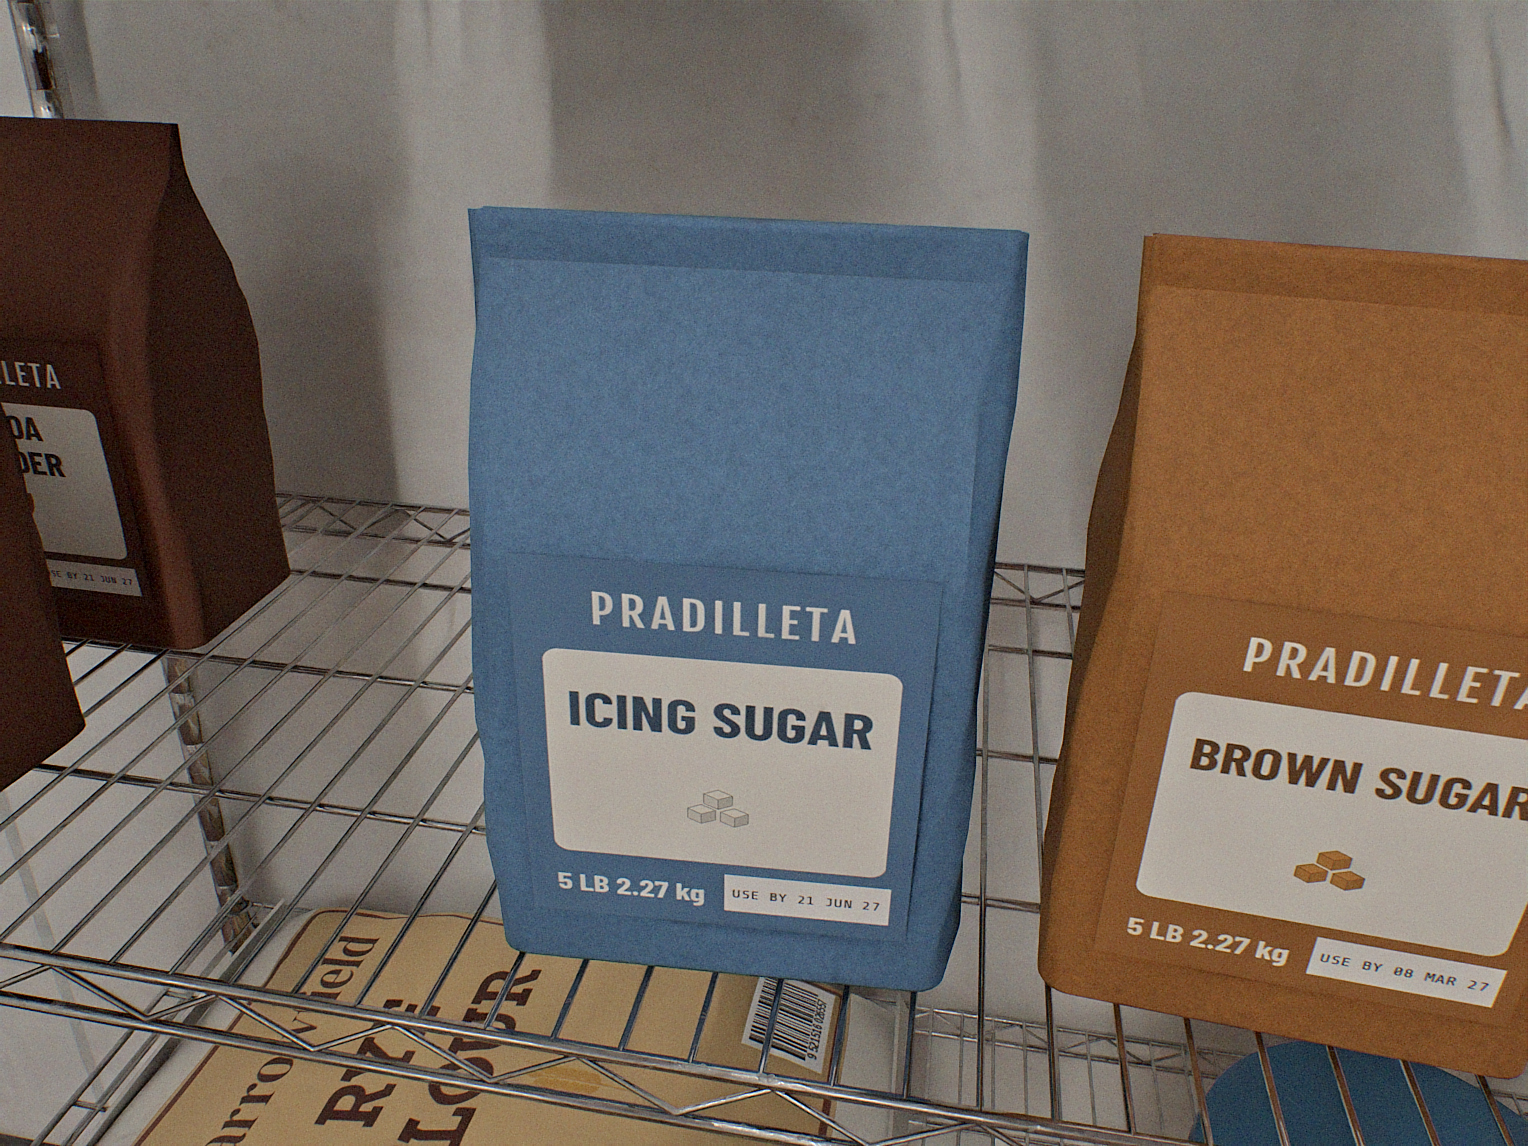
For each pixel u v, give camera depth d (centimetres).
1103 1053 98.3
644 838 40.5
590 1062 40.8
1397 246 67.3
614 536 35.9
